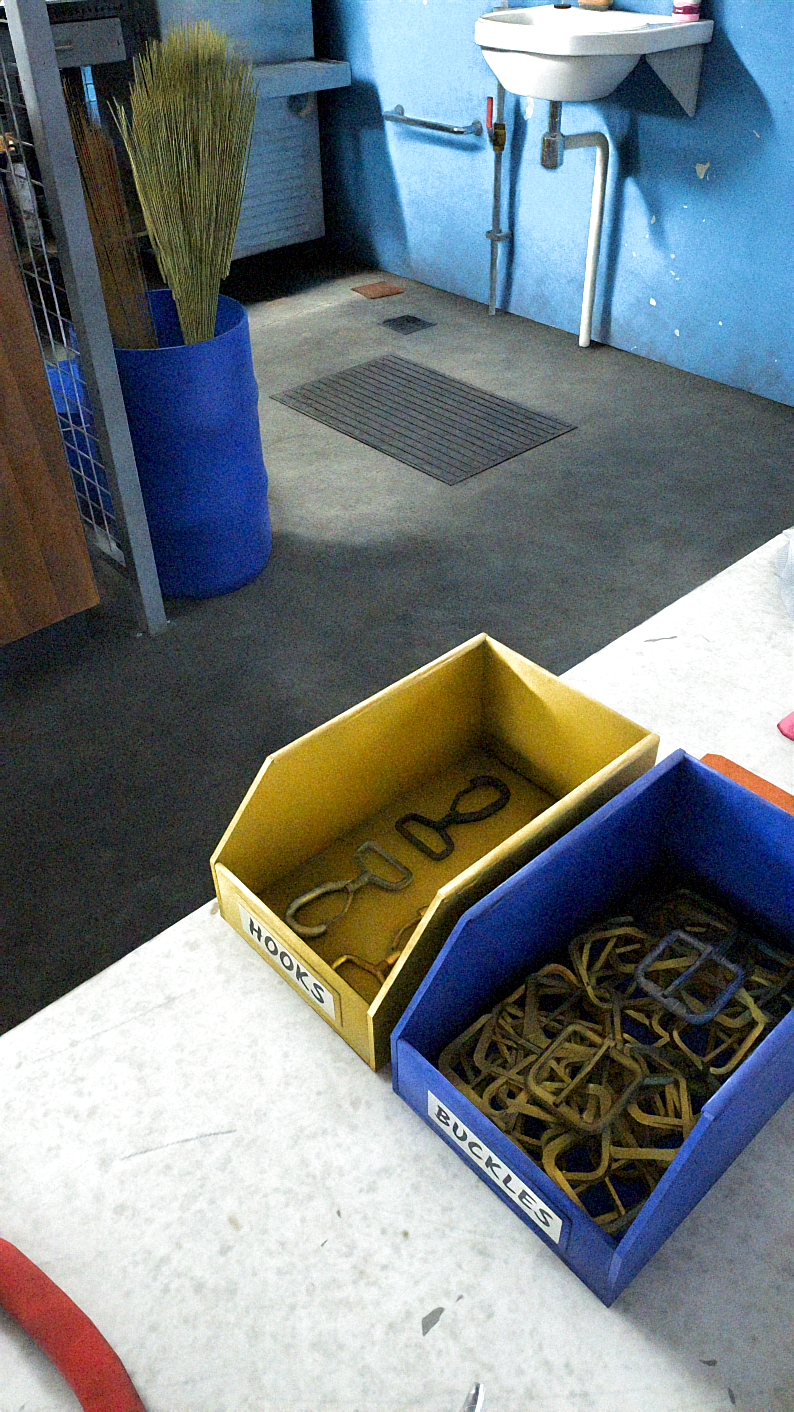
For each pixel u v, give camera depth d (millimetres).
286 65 3201
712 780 424
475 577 2073
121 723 1736
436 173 3231
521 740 510
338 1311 336
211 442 1829
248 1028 417
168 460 1822
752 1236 353
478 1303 337
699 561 2110
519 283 3178
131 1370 323
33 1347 329
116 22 2826
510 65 2409
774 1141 378
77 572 1792
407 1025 371
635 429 2595
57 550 1744
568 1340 329
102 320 1566
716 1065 398
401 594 2029
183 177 1522
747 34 2360
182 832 1540
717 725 558
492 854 388
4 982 1338
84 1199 365
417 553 2147
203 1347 328
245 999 428
